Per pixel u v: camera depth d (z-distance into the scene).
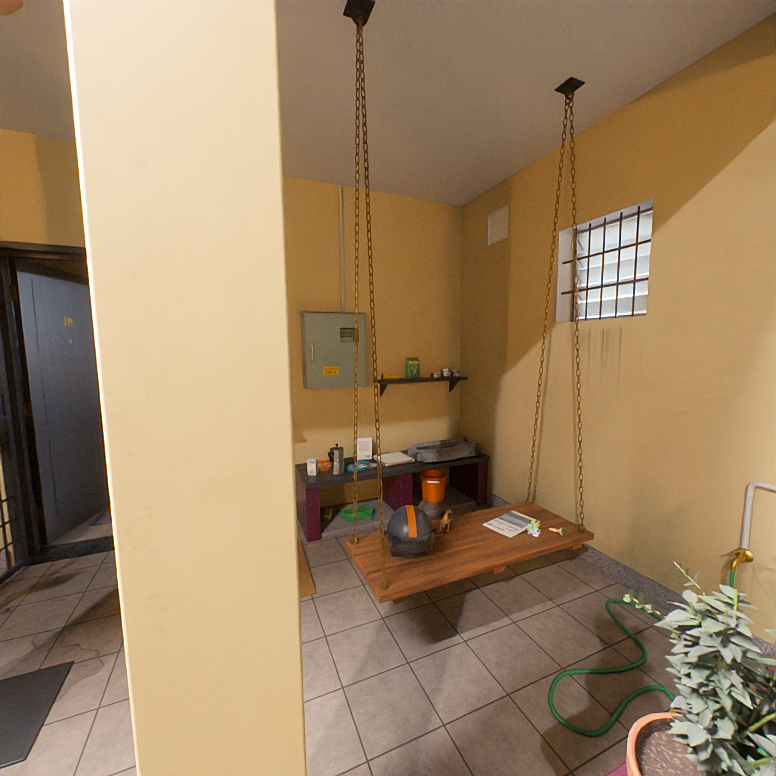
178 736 0.522
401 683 1.538
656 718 0.633
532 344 2.729
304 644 1.747
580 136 2.279
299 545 2.606
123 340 0.453
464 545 1.804
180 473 0.492
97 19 0.415
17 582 2.235
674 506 1.896
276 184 0.505
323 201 2.943
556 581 2.200
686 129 1.761
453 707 1.433
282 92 1.894
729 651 0.468
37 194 2.264
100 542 2.691
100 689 1.521
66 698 1.482
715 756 0.441
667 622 0.535
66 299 2.841
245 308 0.504
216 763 0.547
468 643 1.744
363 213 3.080
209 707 0.535
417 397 3.448
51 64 1.690
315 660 1.656
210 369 0.494
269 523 0.545
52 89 1.851
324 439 3.132
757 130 1.528
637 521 2.077
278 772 0.588
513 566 2.356
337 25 1.504
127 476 0.468
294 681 0.584
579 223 2.317
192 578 0.510
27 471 2.482
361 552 1.750
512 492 3.010
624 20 1.492
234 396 0.509
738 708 0.537
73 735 1.339
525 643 1.740
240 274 0.498
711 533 1.753
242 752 0.561
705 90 1.684
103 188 0.431
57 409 2.735
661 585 1.967
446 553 1.742
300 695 0.590
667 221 1.858
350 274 3.086
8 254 2.327
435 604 2.013
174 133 0.453
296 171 2.738
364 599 2.059
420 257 3.324
